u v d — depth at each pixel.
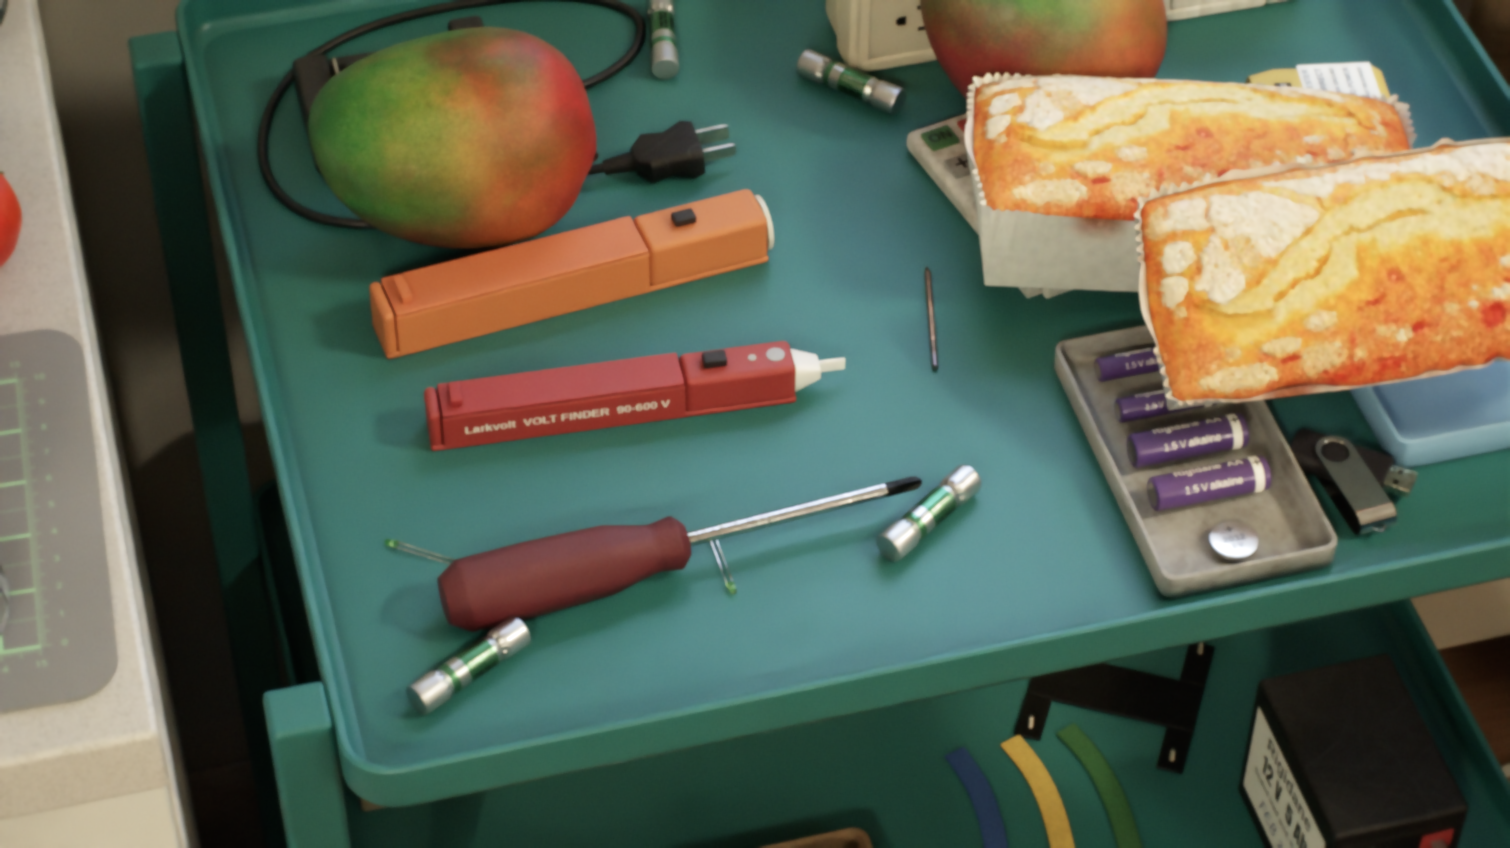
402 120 1.339
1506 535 1.298
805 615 1.265
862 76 1.477
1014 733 1.655
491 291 1.357
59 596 1.068
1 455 1.113
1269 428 1.326
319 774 1.215
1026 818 1.619
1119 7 1.409
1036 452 1.328
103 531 1.090
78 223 1.598
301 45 1.510
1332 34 1.522
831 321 1.382
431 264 1.405
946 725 1.661
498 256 1.372
